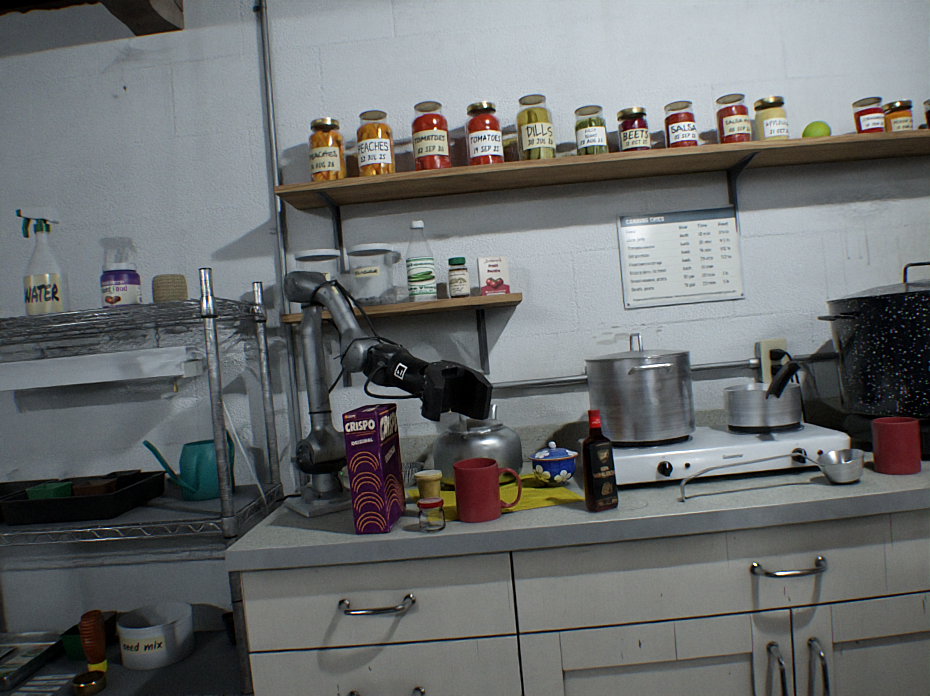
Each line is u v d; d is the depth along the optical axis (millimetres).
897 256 1705
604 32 1719
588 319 1726
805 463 1284
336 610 1146
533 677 1139
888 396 1327
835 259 1710
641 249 1713
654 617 1133
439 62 1728
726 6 1710
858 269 1708
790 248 1712
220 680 1438
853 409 1421
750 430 1386
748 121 1555
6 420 1763
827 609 1126
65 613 1763
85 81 1751
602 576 1135
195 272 1748
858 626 1125
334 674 1147
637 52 1717
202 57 1742
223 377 1749
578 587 1136
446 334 1734
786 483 1229
